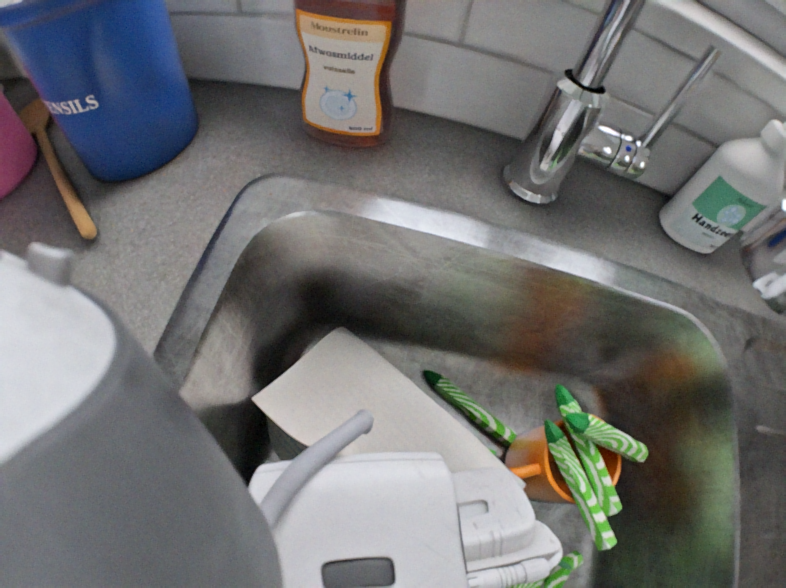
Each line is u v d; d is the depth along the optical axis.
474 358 0.401
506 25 0.238
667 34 0.192
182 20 0.271
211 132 0.295
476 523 0.170
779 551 0.178
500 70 0.274
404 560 0.095
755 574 0.171
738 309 0.271
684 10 0.181
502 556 0.158
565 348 0.351
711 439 0.236
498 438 0.360
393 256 0.290
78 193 0.251
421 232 0.263
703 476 0.231
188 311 0.215
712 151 0.268
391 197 0.273
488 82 0.287
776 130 0.184
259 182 0.268
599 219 0.296
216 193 0.263
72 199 0.228
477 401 0.386
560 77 0.210
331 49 0.220
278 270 0.290
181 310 0.215
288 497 0.091
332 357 0.330
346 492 0.099
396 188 0.282
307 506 0.096
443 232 0.264
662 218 0.302
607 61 0.184
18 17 0.122
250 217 0.252
